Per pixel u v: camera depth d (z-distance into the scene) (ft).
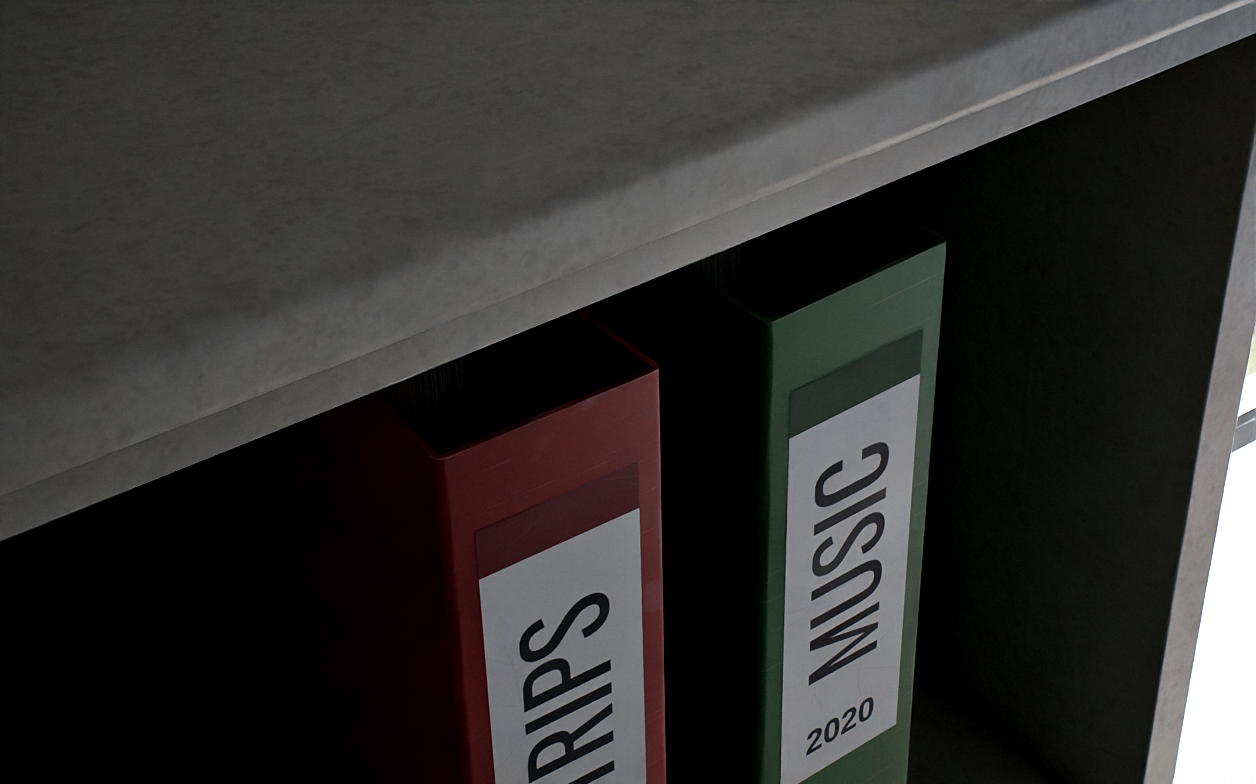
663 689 2.158
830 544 2.212
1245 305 2.350
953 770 2.928
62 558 2.790
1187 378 2.408
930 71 1.784
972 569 2.894
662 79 1.753
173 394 1.470
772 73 1.756
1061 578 2.736
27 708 2.875
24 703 2.868
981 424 2.758
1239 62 2.182
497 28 1.841
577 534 1.966
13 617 2.789
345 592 2.156
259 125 1.702
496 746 2.044
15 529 1.506
